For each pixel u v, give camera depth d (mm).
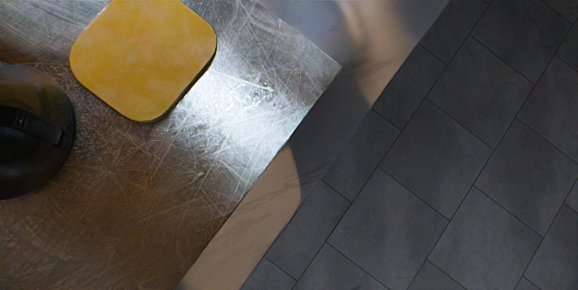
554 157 1638
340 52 638
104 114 460
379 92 636
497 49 1681
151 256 443
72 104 457
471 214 1556
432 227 1529
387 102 1584
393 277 1481
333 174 1512
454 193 1561
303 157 605
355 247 1481
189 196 458
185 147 466
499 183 1591
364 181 1523
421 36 660
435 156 1574
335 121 620
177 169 461
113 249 439
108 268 436
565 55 1718
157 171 458
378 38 650
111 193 448
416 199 1538
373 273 1475
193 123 471
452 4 1687
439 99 1613
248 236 577
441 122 1599
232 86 484
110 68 457
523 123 1644
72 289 428
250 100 484
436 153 1577
